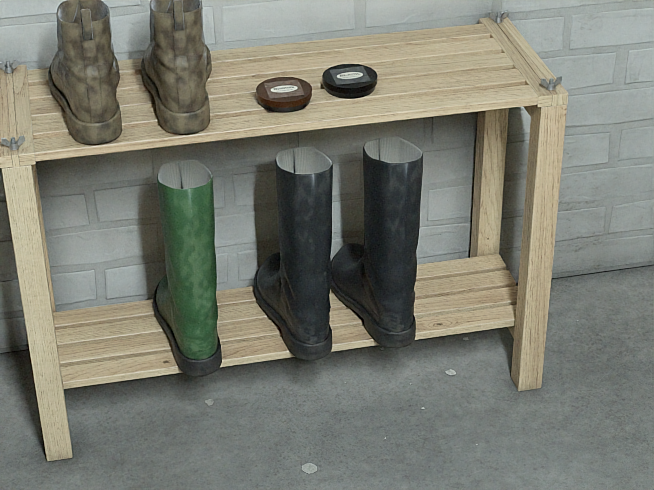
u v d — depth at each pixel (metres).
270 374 2.362
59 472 2.164
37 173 2.250
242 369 2.374
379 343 2.234
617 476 2.144
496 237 2.441
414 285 2.186
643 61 2.382
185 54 1.877
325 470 2.163
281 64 2.119
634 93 2.412
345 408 2.286
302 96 1.989
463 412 2.275
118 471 2.165
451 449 2.200
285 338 2.229
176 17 1.842
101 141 1.908
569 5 2.295
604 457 2.181
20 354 2.414
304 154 2.124
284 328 2.226
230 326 2.283
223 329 2.277
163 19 1.851
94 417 2.273
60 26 1.843
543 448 2.200
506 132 2.332
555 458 2.180
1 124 1.969
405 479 2.144
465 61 2.121
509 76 2.078
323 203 2.054
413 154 2.119
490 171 2.366
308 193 2.035
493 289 2.364
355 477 2.149
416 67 2.106
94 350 2.233
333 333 2.265
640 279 2.584
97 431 2.244
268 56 2.144
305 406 2.291
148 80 2.032
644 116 2.442
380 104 2.007
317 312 2.161
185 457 2.191
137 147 1.929
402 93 2.037
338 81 2.027
